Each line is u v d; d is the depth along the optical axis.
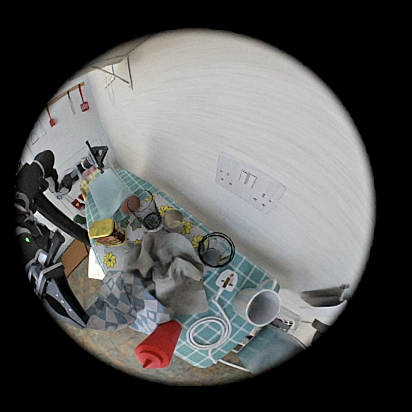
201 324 0.204
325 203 0.119
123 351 0.435
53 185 0.298
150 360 0.058
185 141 0.276
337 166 0.076
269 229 0.262
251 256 0.414
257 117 0.130
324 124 0.062
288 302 0.421
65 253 1.010
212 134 0.210
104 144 0.987
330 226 0.123
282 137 0.124
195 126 0.222
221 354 0.140
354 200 0.066
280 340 0.090
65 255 0.994
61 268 0.071
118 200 0.401
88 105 0.549
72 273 0.881
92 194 0.448
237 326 0.192
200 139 0.240
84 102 0.478
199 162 0.296
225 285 0.245
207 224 0.514
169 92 0.186
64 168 0.720
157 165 0.487
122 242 0.320
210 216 0.447
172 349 0.095
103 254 0.301
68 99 0.312
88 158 0.351
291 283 0.310
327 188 0.106
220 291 0.242
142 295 0.195
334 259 0.129
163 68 0.135
